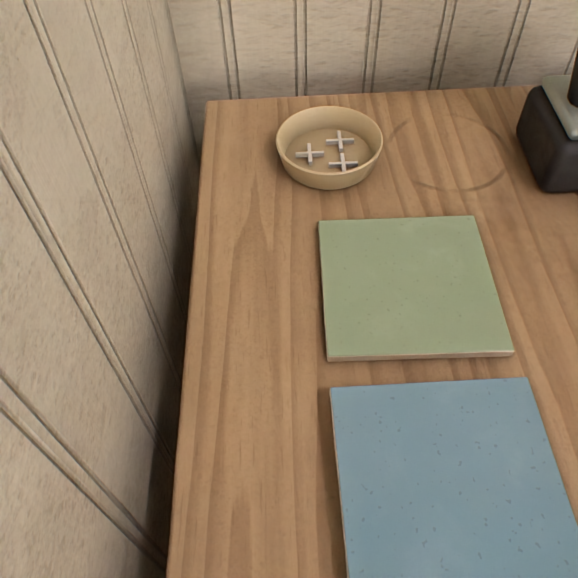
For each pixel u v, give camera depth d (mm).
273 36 502
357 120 445
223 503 286
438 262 366
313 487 290
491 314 341
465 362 330
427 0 481
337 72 532
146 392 346
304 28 497
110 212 291
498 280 365
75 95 249
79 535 231
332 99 487
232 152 449
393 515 267
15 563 178
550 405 312
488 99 480
